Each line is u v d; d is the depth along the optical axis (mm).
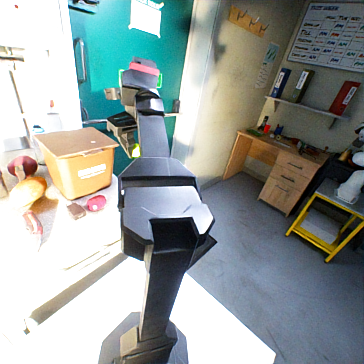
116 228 607
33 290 526
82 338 445
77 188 611
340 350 1216
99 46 1030
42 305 580
